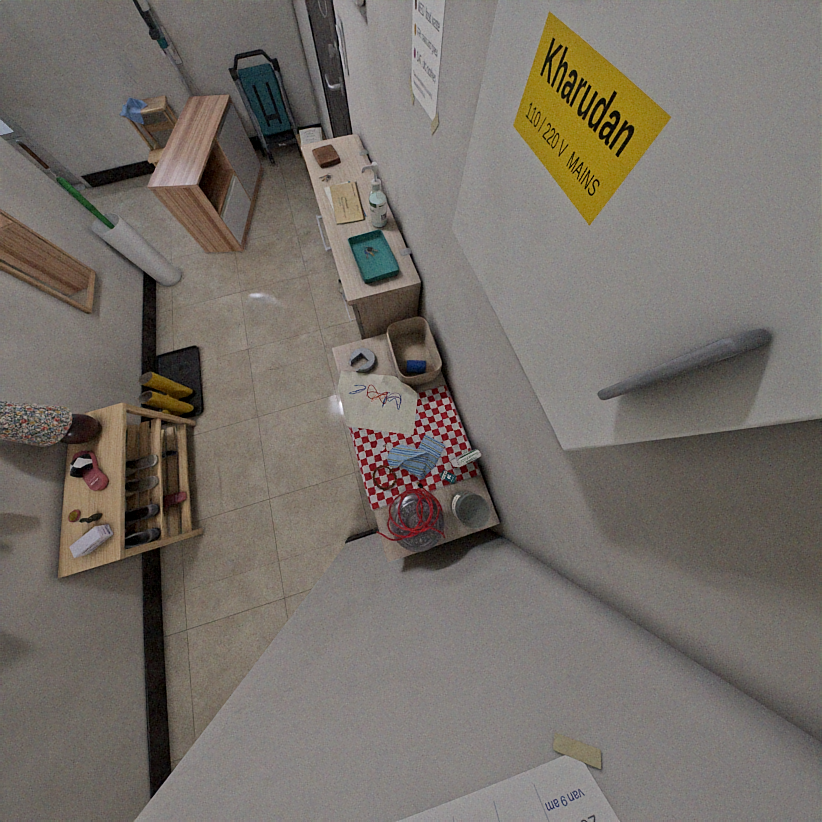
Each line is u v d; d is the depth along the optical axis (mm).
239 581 1357
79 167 2195
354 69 787
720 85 84
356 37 674
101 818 868
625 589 311
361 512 1457
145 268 1780
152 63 1814
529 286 213
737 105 82
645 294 129
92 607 1051
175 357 1768
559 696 254
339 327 1831
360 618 534
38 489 998
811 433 134
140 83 1881
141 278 1850
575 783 185
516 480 535
